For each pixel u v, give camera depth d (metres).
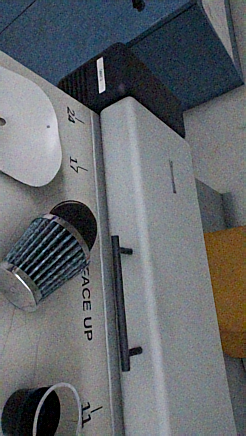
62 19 1.178
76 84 0.638
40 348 0.397
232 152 1.182
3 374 0.352
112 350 0.502
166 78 1.127
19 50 1.323
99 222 0.548
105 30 1.030
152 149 0.578
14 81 0.436
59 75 1.137
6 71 0.431
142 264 0.487
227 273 0.782
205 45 0.999
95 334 0.479
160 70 1.086
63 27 1.167
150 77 0.656
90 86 0.613
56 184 0.483
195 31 0.945
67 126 0.535
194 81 1.155
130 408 0.460
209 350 0.580
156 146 0.595
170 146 0.648
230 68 1.107
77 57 1.093
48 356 0.404
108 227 0.564
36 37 1.262
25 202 0.428
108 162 0.561
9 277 0.334
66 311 0.444
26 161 0.430
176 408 0.453
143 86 0.619
